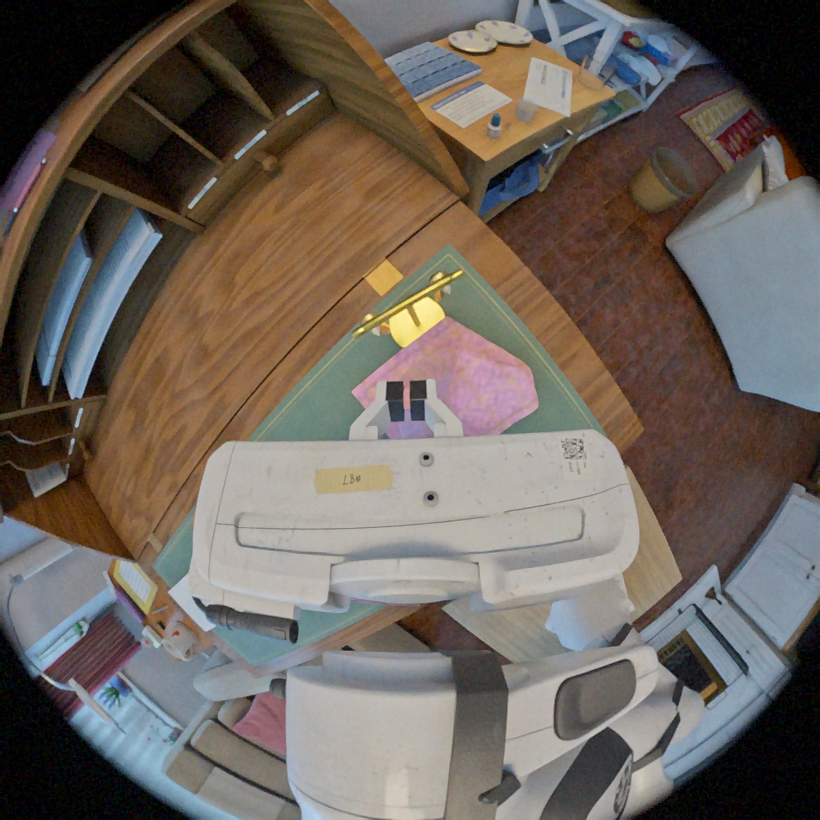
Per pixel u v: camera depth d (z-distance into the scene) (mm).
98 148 146
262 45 190
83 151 114
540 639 529
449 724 52
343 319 349
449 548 112
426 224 329
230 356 365
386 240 333
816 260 221
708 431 1016
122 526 437
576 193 941
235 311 357
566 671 64
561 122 449
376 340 349
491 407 344
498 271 329
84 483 429
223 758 472
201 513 119
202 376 373
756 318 606
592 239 965
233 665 682
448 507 120
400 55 372
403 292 340
